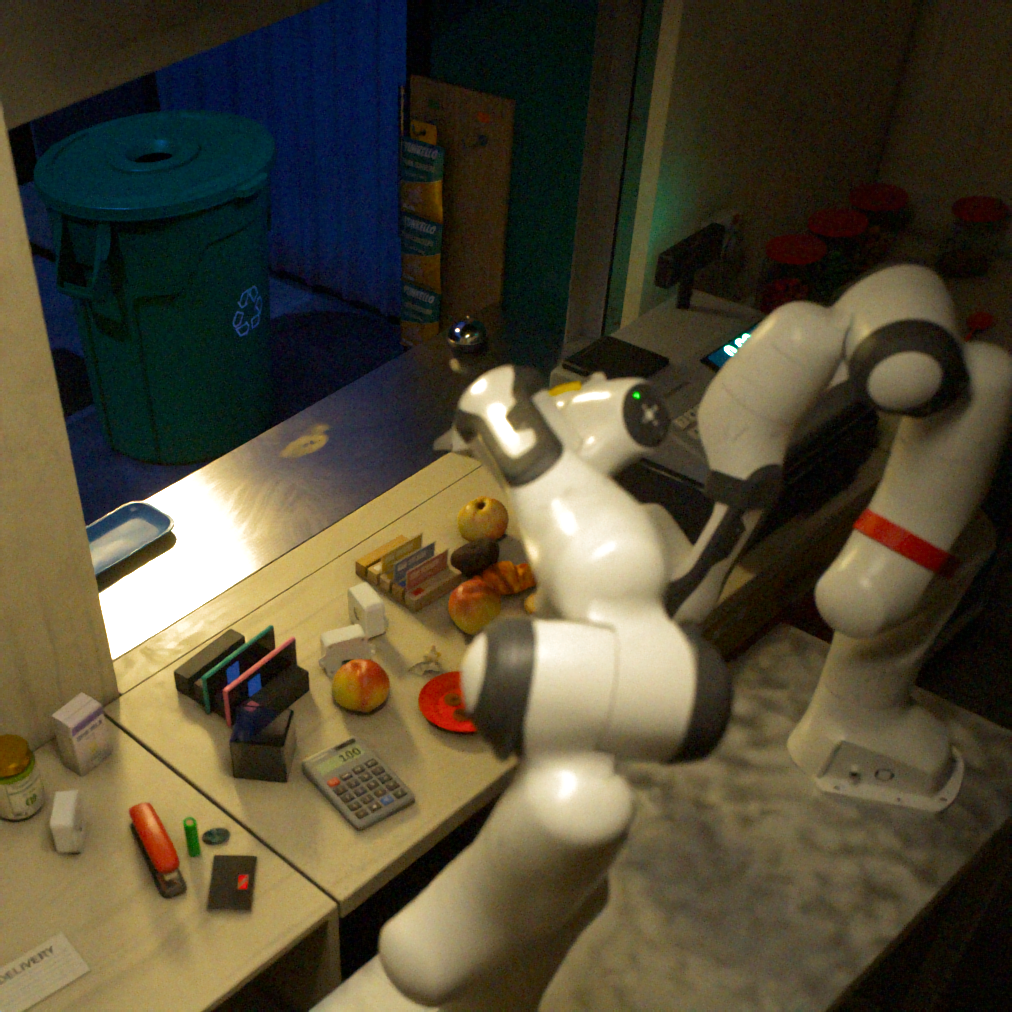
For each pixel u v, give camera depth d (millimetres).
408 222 2881
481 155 2683
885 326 1370
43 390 1657
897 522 1537
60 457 1730
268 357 4057
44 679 1923
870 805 1790
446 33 2611
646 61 2198
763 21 2265
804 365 1446
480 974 1251
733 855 1755
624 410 1331
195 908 1735
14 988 1673
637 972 1643
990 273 2663
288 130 4508
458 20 2573
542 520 1162
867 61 2556
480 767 1857
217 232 3578
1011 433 2505
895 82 2669
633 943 1675
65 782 1927
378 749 1904
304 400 4300
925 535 1525
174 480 4052
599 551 1066
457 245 2861
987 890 1984
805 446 2131
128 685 2064
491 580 2104
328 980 1828
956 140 2661
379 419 2529
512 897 1158
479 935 1221
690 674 1044
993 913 2623
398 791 1821
